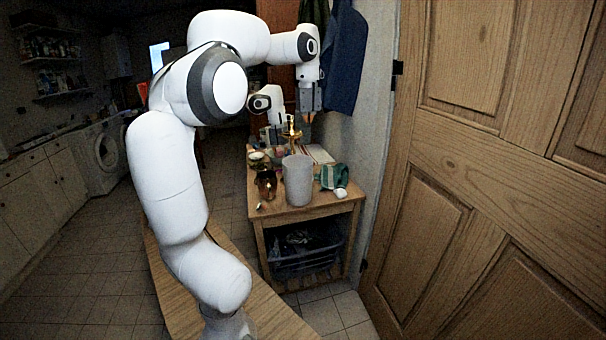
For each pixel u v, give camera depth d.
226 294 0.301
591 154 0.151
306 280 1.119
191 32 0.269
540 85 0.202
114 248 1.296
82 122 2.046
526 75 0.221
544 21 0.171
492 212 0.324
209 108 0.239
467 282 0.384
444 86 0.413
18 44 1.057
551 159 0.209
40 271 0.954
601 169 0.140
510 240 0.290
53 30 1.316
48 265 1.018
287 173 0.762
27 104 1.234
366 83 0.756
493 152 0.312
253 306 0.625
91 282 0.991
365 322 0.910
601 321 0.127
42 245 1.046
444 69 0.401
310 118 0.734
